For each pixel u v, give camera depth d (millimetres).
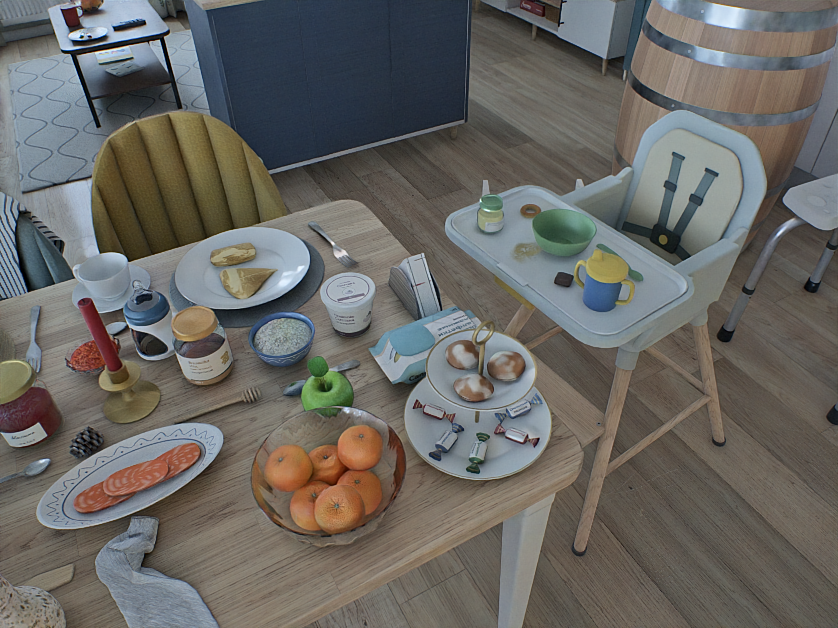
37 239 1385
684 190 1454
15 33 4568
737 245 1347
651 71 2170
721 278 1425
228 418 993
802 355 2119
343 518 763
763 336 2189
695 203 1435
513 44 4351
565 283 1216
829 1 2058
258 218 1792
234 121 2631
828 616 1476
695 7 1966
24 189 2960
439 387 862
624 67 3805
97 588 790
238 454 942
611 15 3625
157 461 908
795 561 1580
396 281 1179
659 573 1565
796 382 2030
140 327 1031
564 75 3933
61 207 2857
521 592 1204
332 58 2679
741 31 1917
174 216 1731
